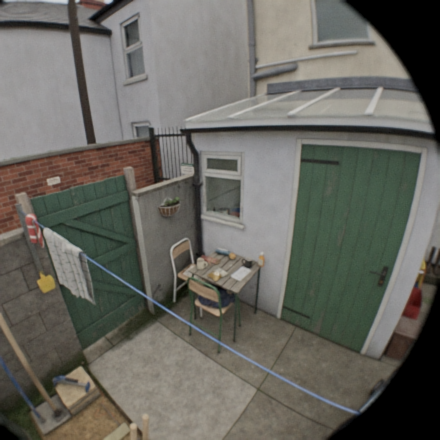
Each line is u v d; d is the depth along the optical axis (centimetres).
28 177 344.0
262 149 224.5
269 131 214.1
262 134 219.6
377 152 159.9
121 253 255.3
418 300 215.9
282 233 237.5
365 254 187.0
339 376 194.0
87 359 240.1
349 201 184.8
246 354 233.0
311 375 201.1
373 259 183.3
